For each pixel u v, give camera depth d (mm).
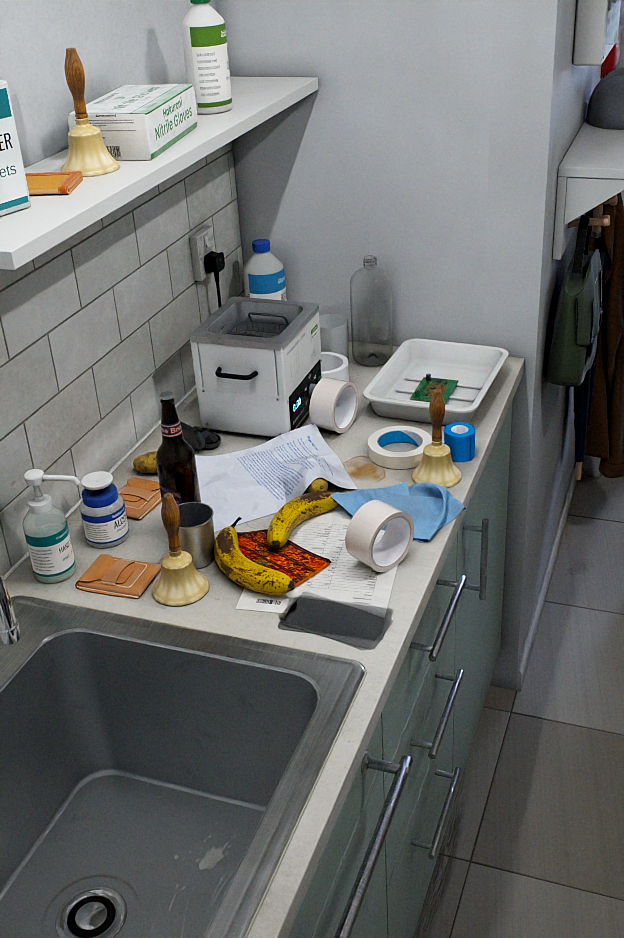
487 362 2061
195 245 1971
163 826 1442
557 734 2430
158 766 1500
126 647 1413
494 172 1947
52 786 1457
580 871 2103
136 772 1523
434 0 1832
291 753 1394
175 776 1497
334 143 2024
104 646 1427
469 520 1853
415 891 1821
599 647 2684
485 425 1873
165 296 1909
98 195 1329
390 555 1521
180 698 1421
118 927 1307
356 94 1962
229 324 1917
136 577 1513
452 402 1952
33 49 1461
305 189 2092
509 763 2361
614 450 2809
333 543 1575
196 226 1994
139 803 1480
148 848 1411
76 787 1510
